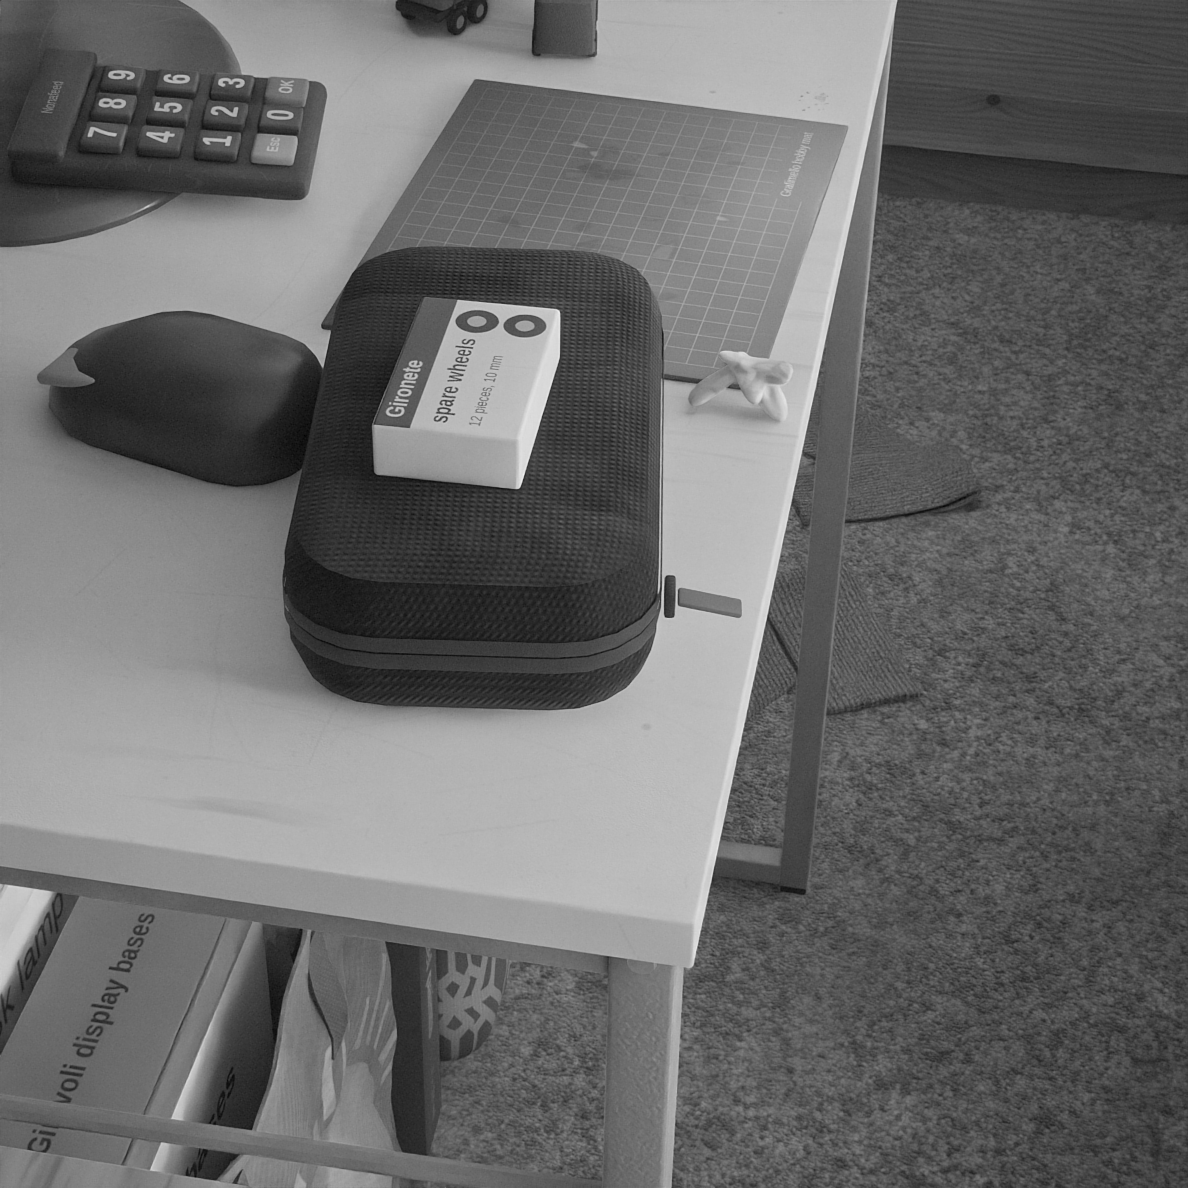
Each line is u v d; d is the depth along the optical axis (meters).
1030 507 2.069
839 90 1.074
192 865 0.695
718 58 1.096
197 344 0.836
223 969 1.128
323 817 0.704
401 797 0.711
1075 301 2.335
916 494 2.066
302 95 1.008
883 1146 1.529
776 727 1.841
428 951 1.431
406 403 0.738
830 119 1.052
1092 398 2.203
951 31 2.355
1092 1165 1.520
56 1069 1.057
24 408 0.866
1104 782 1.799
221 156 0.969
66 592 0.784
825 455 1.476
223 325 0.849
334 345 0.805
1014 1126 1.544
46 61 1.012
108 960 1.108
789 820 1.660
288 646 0.764
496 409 0.736
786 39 1.113
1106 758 1.820
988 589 1.979
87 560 0.797
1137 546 2.029
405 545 0.714
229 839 0.696
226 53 1.070
